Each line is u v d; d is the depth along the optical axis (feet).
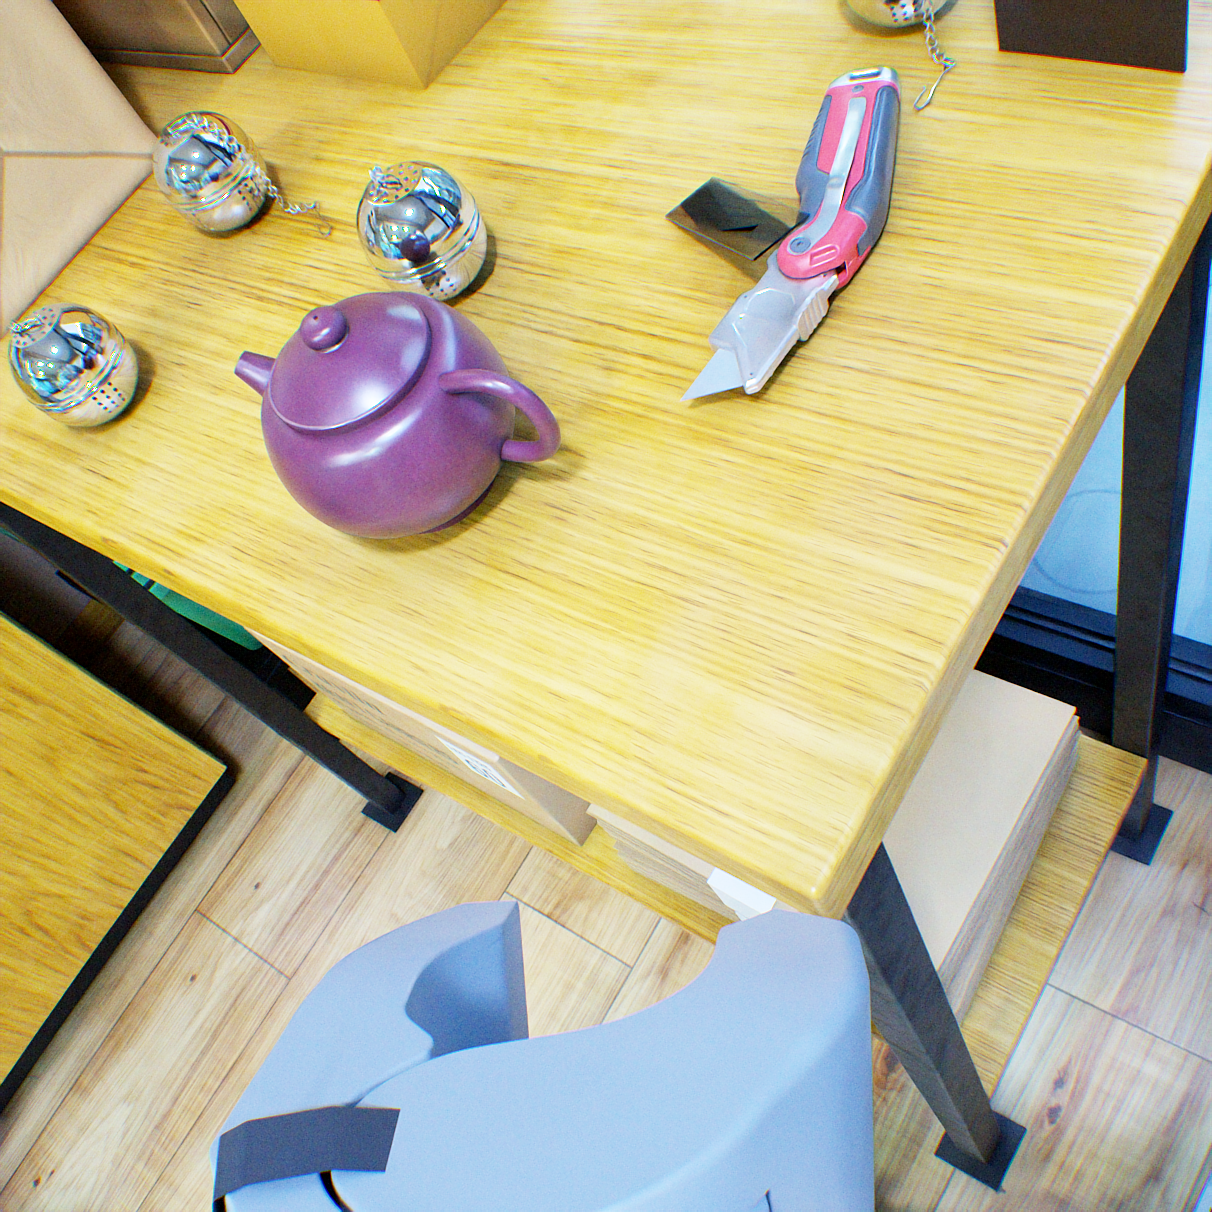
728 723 1.161
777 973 0.607
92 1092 4.497
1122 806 3.078
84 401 1.671
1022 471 1.192
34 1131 4.496
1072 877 3.032
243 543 1.534
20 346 1.635
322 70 2.072
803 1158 0.518
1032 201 1.367
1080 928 3.604
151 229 2.010
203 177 1.783
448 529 1.423
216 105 2.156
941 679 1.123
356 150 1.913
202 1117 4.288
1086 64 1.452
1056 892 3.027
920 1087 2.520
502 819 3.689
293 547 1.499
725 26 1.743
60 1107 4.511
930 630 1.137
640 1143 0.461
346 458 1.249
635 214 1.597
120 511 1.653
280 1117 0.481
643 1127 0.471
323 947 4.474
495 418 1.305
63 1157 4.396
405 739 3.721
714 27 1.751
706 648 1.213
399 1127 0.482
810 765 1.109
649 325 1.481
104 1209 4.231
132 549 1.604
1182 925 3.508
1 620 3.721
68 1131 4.446
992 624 1.201
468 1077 0.516
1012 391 1.244
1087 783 3.138
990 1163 3.356
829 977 0.603
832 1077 0.543
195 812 4.900
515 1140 0.468
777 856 1.076
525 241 1.648
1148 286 1.260
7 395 1.905
